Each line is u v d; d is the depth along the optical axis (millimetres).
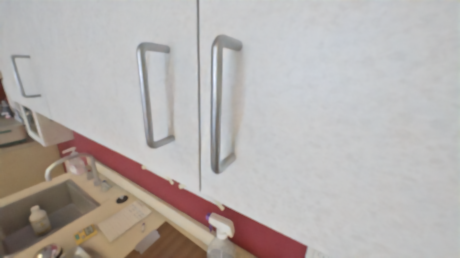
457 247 90
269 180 141
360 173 106
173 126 190
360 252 116
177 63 165
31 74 440
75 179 1114
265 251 585
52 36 310
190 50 153
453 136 82
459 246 90
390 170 98
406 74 85
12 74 556
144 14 173
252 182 151
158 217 847
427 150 88
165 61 173
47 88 396
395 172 97
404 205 98
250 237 607
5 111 2122
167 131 197
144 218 840
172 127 191
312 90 109
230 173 162
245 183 155
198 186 191
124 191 1018
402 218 100
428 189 91
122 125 250
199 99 164
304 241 137
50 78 369
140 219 824
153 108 201
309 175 123
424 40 80
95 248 695
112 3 196
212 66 106
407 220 99
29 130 1391
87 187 1043
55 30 297
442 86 80
